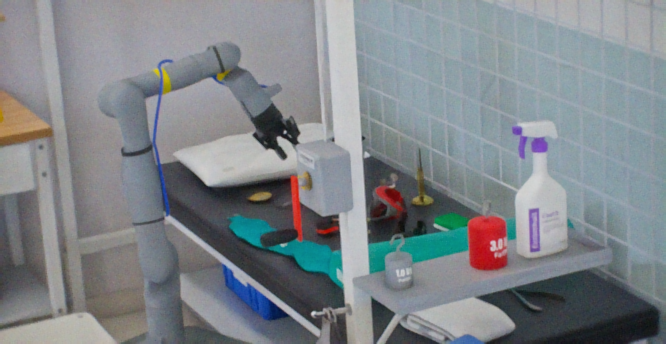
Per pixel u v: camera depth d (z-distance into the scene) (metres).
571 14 4.373
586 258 3.412
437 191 4.881
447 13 4.962
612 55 4.241
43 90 5.361
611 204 4.371
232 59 4.390
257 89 4.449
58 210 5.482
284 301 4.329
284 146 5.089
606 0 4.219
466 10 4.858
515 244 3.539
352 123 3.331
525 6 4.567
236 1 5.575
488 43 4.781
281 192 4.957
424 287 3.346
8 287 5.229
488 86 4.826
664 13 4.014
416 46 5.175
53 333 3.234
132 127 4.233
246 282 5.037
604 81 4.294
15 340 3.214
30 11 5.280
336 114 3.336
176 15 5.495
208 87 5.606
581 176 4.352
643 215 4.250
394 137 5.427
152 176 4.287
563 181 4.559
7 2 5.241
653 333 3.997
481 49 4.823
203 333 4.691
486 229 3.384
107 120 5.480
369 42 5.461
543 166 3.423
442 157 5.158
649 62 4.105
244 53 5.633
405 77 5.280
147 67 5.495
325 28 5.573
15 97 5.326
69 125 5.427
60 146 5.272
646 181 4.210
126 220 5.595
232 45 4.395
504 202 4.868
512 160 4.783
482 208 3.398
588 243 3.500
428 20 5.075
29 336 3.228
